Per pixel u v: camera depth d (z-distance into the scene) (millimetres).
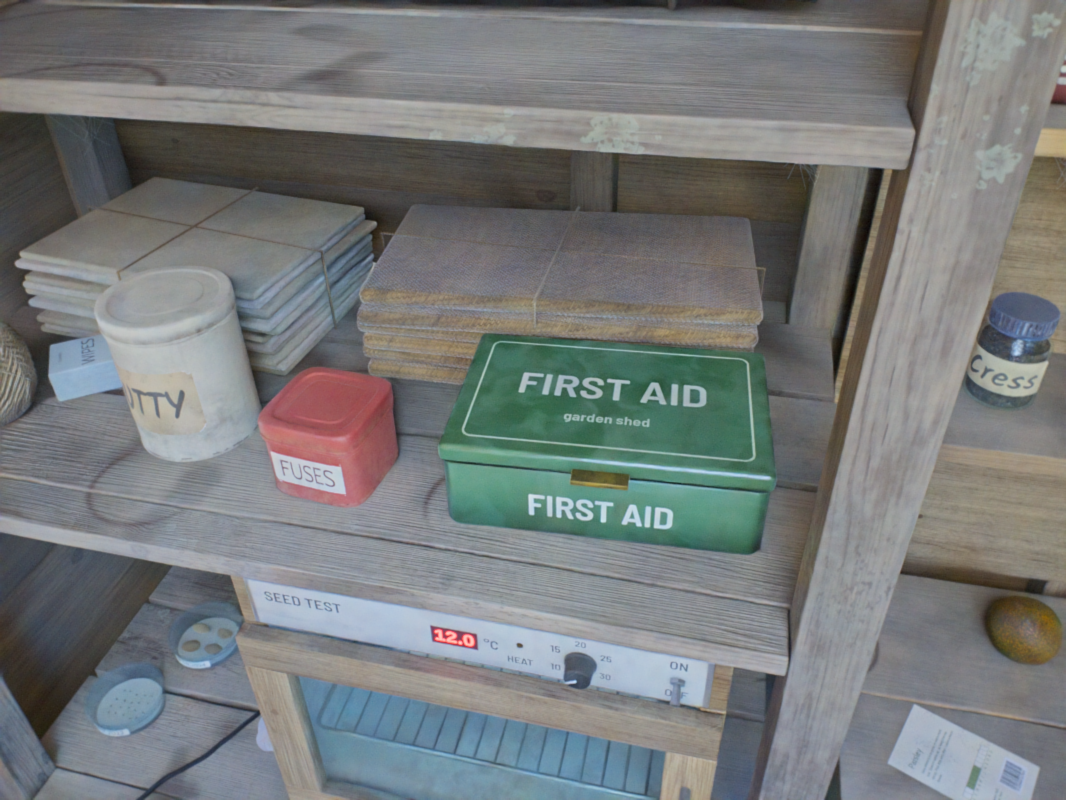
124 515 661
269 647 780
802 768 600
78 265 815
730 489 581
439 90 404
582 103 385
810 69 422
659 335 714
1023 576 1044
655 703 720
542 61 443
